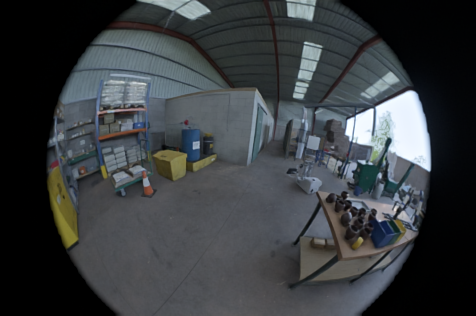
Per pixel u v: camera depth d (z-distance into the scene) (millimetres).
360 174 2423
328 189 2703
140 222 1133
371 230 301
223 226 1462
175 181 2419
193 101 3783
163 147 4718
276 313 357
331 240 869
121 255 537
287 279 723
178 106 4101
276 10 1302
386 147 1565
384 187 1983
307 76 6022
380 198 1919
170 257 844
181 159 2470
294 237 1298
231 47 4761
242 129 3494
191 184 2410
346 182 3276
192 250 1017
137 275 449
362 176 2340
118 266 385
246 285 696
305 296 466
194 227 1357
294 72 6155
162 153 2474
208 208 1779
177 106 4120
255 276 798
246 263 953
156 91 3769
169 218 1395
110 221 846
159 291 415
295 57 4400
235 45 4535
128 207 1284
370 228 311
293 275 757
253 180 2938
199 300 474
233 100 3286
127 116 2719
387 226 217
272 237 1322
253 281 741
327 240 886
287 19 1756
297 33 2496
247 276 798
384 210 474
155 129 4263
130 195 1567
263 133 6121
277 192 2465
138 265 566
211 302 479
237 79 9216
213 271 820
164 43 2544
